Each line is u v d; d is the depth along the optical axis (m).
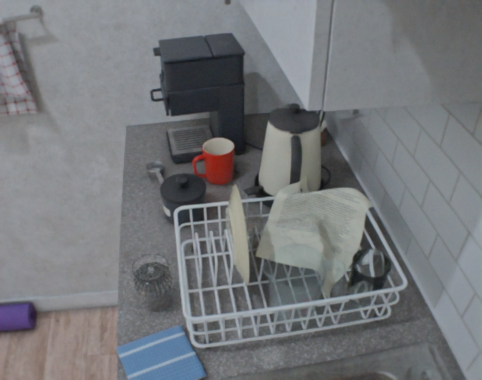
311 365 0.783
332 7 0.446
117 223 1.704
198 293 0.923
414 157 0.897
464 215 0.739
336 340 0.827
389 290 0.770
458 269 0.769
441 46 0.484
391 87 0.510
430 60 0.494
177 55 1.092
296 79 0.543
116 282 1.912
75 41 1.248
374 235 1.044
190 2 1.233
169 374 0.765
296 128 1.003
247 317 0.875
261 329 0.852
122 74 1.338
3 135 1.396
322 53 0.473
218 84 1.145
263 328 0.854
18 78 1.197
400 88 0.513
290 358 0.801
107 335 1.865
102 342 1.836
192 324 0.863
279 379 0.765
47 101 1.350
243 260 0.808
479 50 0.493
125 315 0.879
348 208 0.981
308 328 0.851
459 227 0.757
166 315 0.880
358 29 0.459
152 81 1.369
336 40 0.464
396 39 0.472
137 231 1.068
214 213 1.114
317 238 0.902
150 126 1.440
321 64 0.481
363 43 0.470
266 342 0.829
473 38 0.482
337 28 0.456
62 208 1.620
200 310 0.889
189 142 1.301
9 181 1.510
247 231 1.016
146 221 1.094
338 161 1.277
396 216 1.008
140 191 1.185
